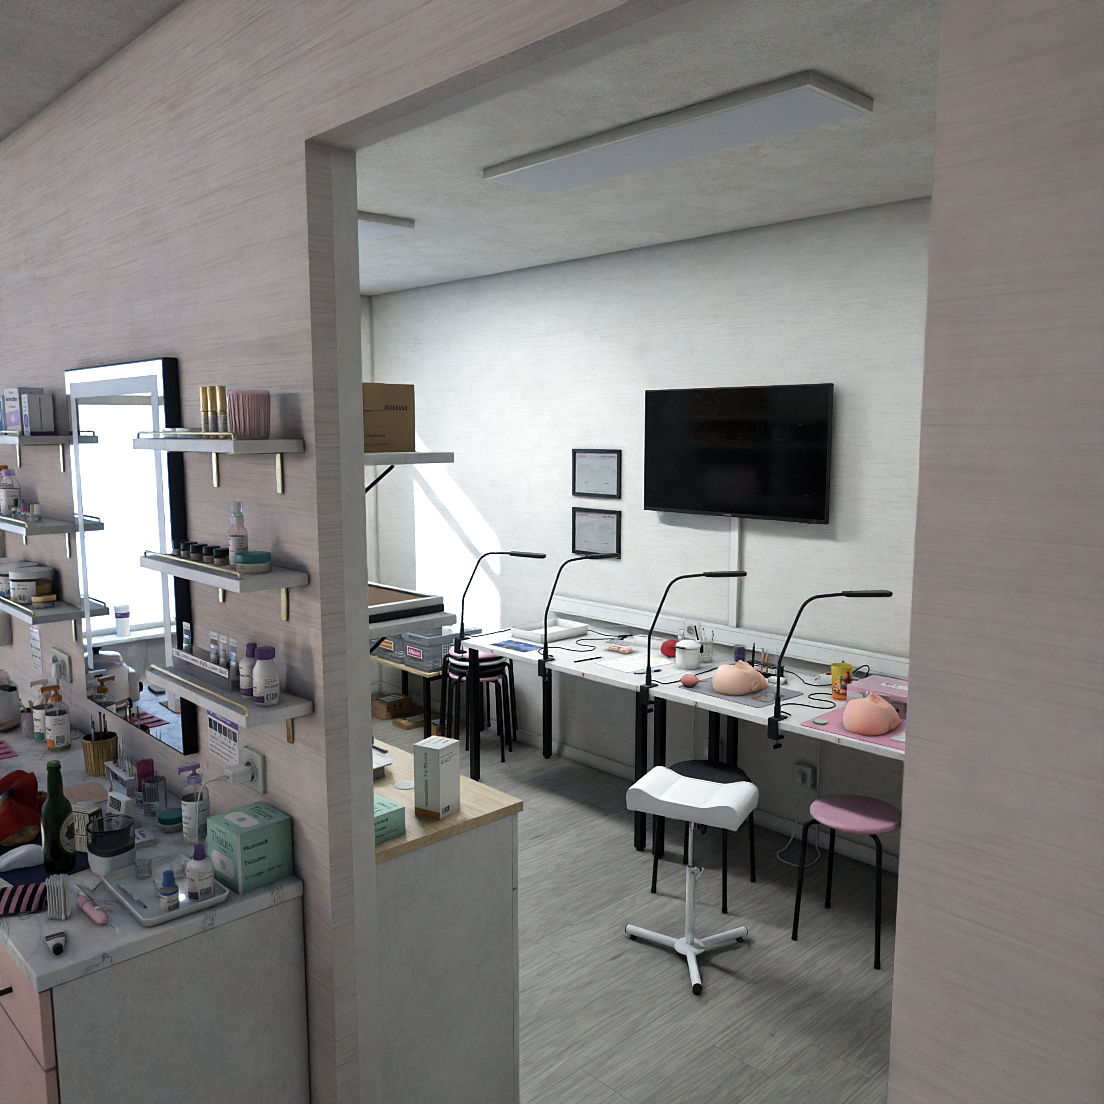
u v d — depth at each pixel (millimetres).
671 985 3083
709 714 4345
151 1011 1688
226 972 1780
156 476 2127
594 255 4709
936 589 1002
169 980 1705
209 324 1945
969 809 998
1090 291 871
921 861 1042
